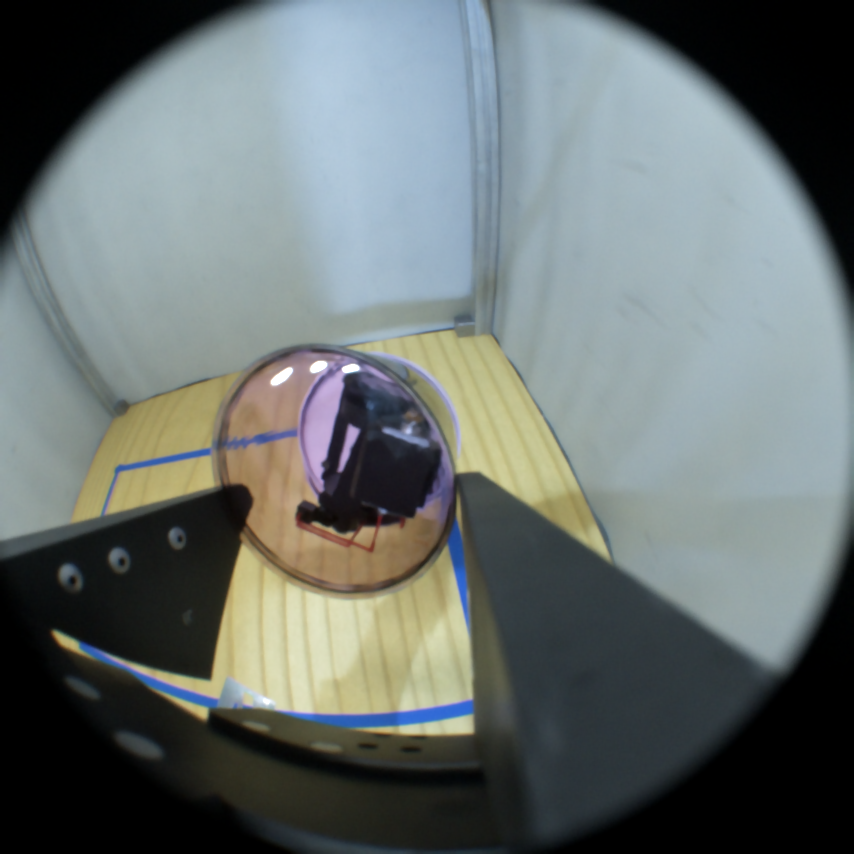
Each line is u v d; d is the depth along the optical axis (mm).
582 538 334
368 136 339
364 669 251
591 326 307
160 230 348
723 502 143
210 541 71
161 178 270
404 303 610
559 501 375
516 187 361
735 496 130
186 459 470
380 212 454
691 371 172
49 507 286
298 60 190
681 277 157
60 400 373
